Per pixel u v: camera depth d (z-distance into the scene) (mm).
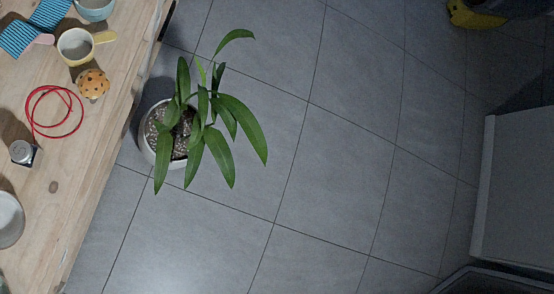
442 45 1883
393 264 1596
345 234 1642
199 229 1657
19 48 807
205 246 1641
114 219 1667
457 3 1826
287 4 1903
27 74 838
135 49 851
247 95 1790
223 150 1192
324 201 1679
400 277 1577
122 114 1348
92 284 1604
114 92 830
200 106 921
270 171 1712
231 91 1794
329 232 1646
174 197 1688
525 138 1524
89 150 803
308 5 1906
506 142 1606
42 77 837
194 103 1780
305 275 1603
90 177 1014
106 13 836
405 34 1889
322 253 1624
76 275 1612
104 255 1633
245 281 1604
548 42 1902
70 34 823
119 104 1057
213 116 1174
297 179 1703
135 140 1742
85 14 830
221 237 1649
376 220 1652
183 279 1609
